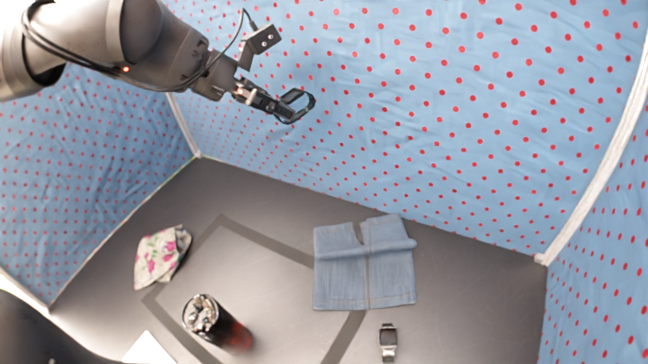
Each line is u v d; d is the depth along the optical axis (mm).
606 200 306
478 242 591
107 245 728
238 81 369
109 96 661
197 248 688
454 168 510
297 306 542
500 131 408
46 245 540
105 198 730
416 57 406
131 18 215
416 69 420
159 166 908
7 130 377
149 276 611
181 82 323
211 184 892
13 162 413
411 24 371
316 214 731
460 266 554
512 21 287
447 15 333
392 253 593
